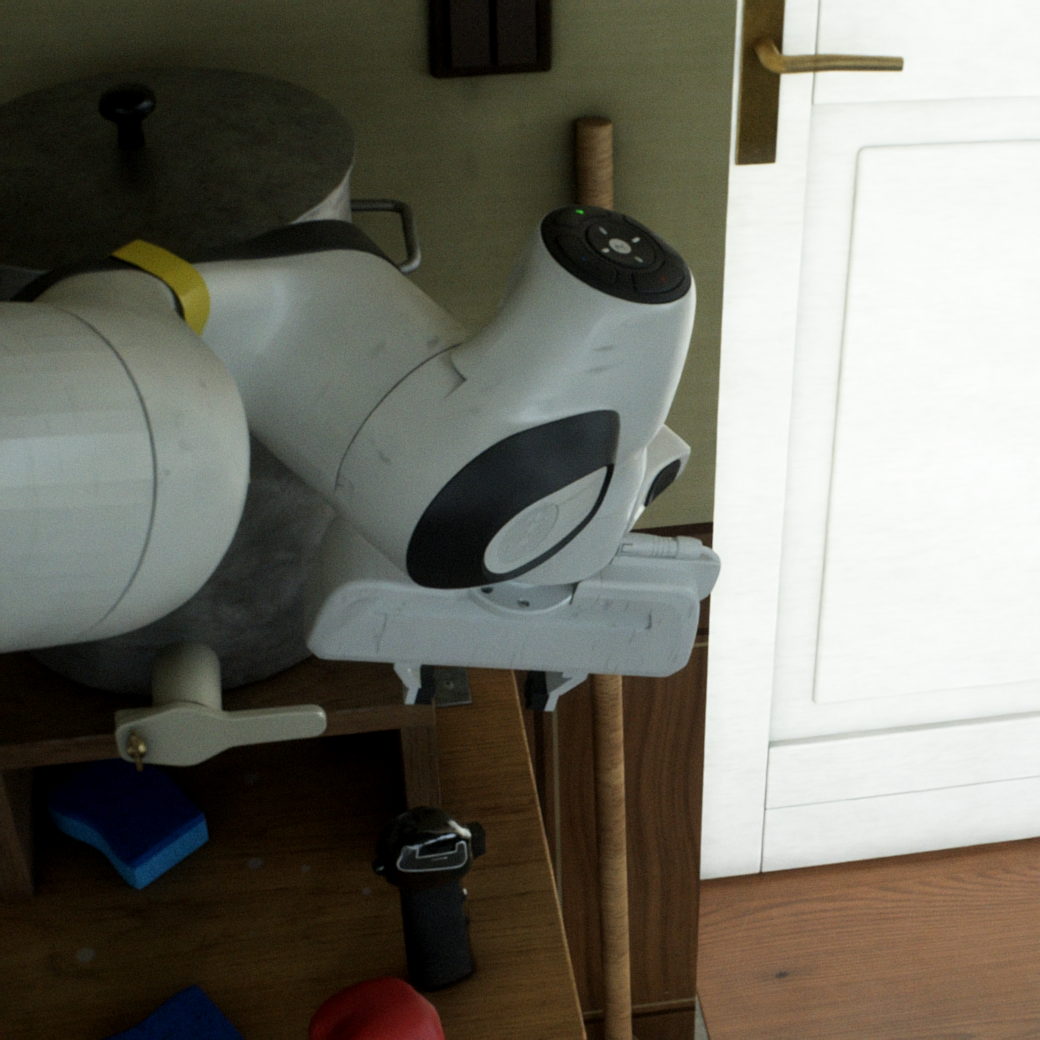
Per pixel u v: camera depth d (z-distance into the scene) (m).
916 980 2.388
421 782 1.347
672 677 1.781
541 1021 1.291
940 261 2.012
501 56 1.367
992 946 2.436
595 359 0.866
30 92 1.319
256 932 1.329
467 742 1.481
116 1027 1.259
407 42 1.366
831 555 2.215
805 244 1.974
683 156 1.471
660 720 1.809
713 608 2.215
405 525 0.842
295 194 1.135
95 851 1.373
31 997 1.271
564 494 0.871
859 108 1.894
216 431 0.654
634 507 0.999
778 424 2.083
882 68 1.794
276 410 0.861
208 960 1.308
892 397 2.103
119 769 1.397
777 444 2.098
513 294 0.865
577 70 1.409
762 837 2.458
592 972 1.996
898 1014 2.348
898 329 2.052
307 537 1.249
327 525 1.263
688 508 1.671
